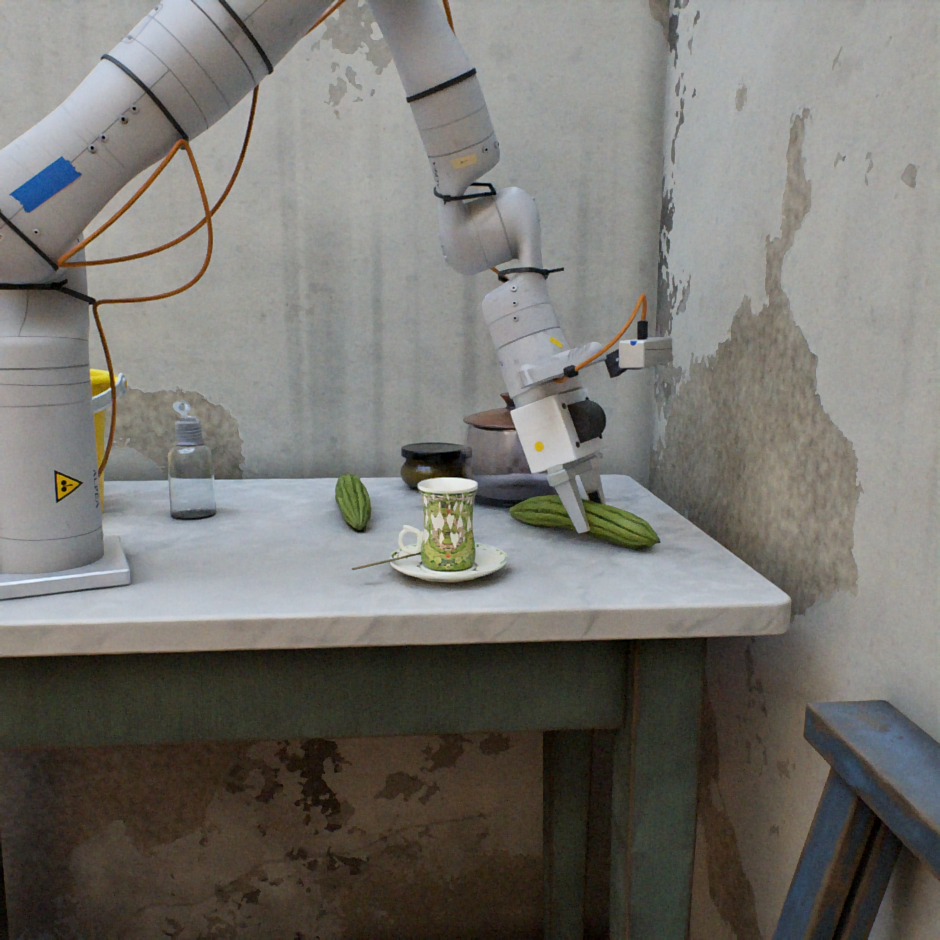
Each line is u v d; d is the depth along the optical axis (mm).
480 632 723
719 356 1025
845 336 741
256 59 739
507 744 1377
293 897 1397
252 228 1203
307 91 1176
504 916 1433
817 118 785
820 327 784
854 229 725
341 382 1251
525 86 1196
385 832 1389
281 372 1242
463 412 1273
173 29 707
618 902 861
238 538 931
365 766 1365
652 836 819
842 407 748
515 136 1207
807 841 666
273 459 1264
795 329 832
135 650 704
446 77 830
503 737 1374
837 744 633
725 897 1031
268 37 734
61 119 701
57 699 772
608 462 1304
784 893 874
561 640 731
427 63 829
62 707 774
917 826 537
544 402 889
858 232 719
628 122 1215
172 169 1181
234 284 1215
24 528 754
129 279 1203
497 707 806
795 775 846
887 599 684
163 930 1390
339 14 1161
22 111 1154
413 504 1085
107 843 1356
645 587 776
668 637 738
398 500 1107
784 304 855
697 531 962
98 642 700
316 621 711
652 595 755
